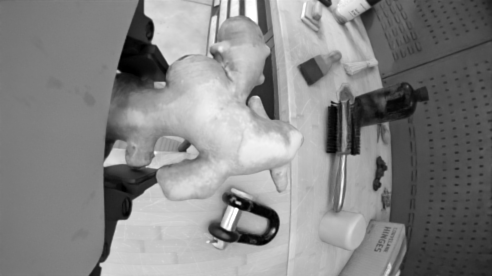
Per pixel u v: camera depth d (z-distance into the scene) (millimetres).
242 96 100
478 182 200
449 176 312
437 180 353
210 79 88
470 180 232
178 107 85
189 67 87
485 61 176
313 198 335
